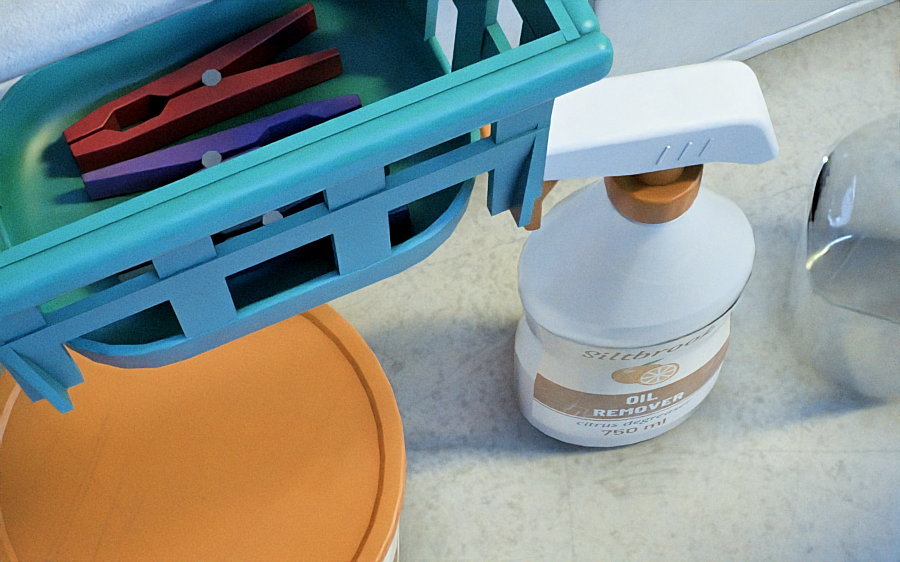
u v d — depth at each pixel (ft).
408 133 1.184
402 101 1.188
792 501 2.592
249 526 2.093
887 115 2.817
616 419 2.486
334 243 1.364
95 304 1.274
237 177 1.169
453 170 1.321
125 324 1.480
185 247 1.249
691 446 2.625
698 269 2.132
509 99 1.196
